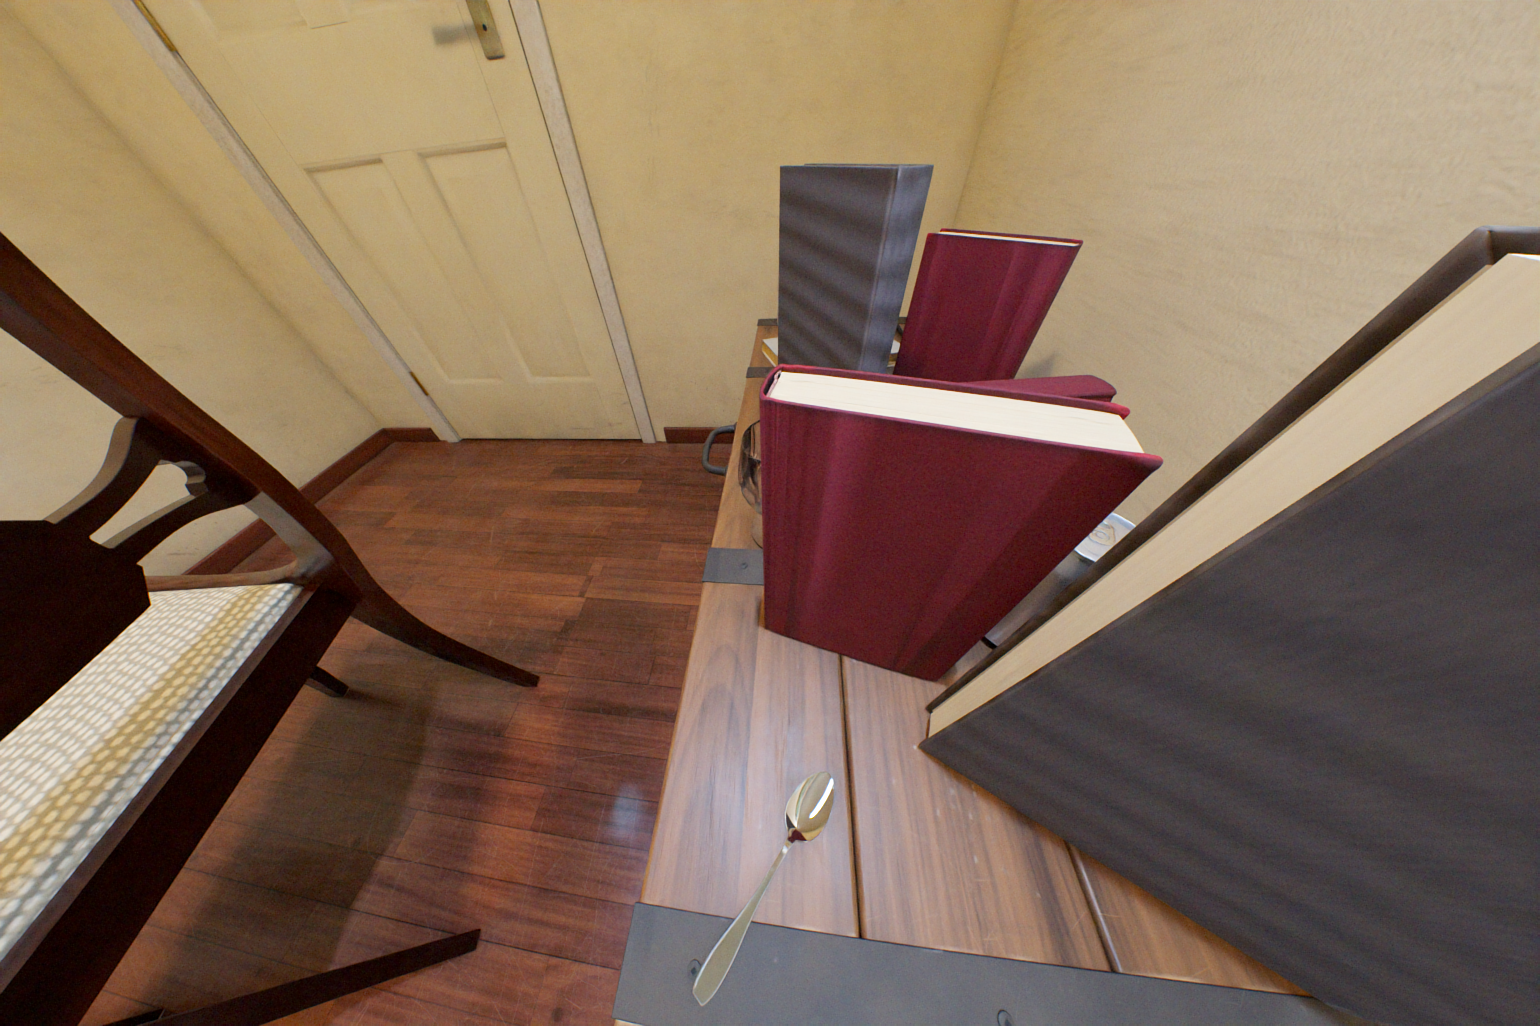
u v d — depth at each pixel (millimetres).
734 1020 170
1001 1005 169
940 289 417
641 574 925
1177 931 181
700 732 264
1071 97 447
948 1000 171
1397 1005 133
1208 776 118
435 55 673
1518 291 50
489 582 933
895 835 217
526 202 845
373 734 687
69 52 705
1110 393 283
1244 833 124
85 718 292
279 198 866
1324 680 81
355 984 372
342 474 1281
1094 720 133
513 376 1195
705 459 509
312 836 578
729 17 609
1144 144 350
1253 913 149
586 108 710
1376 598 68
